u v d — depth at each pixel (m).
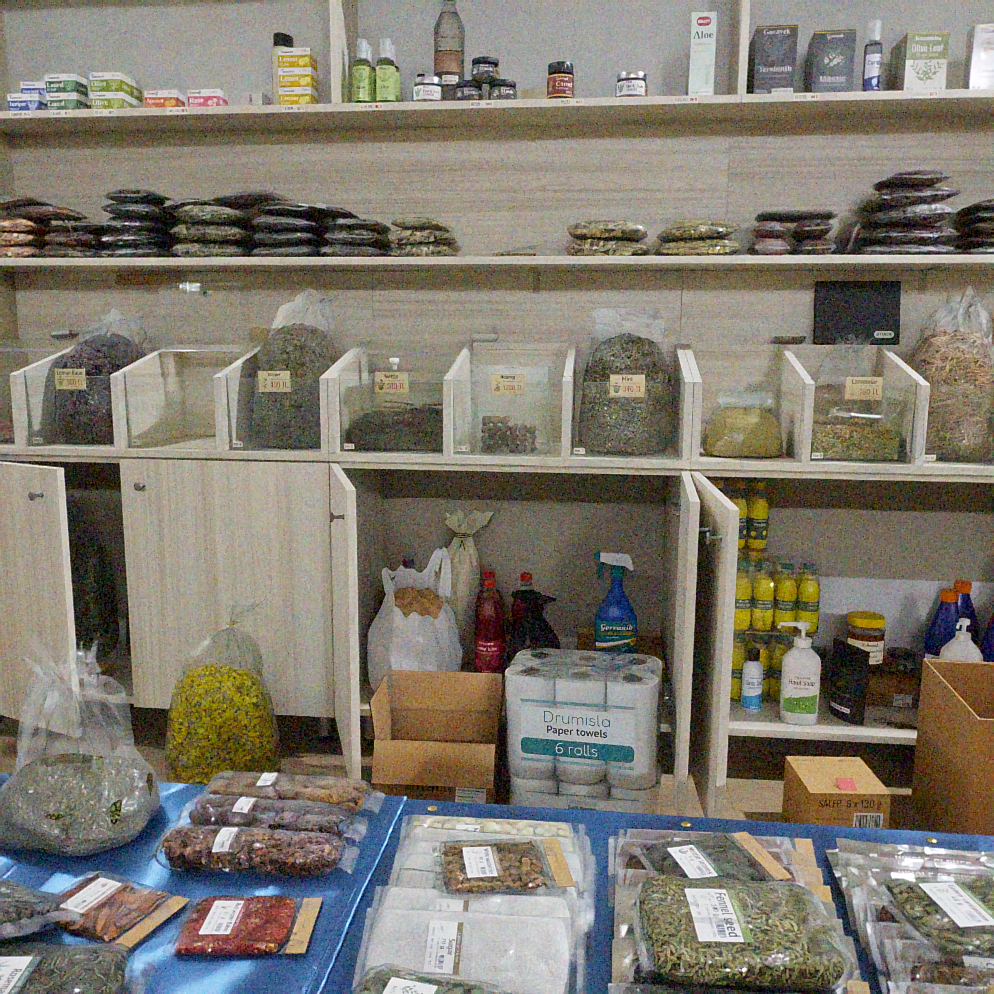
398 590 2.338
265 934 0.775
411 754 1.961
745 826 0.978
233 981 0.733
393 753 1.964
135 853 0.918
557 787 1.982
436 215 2.445
